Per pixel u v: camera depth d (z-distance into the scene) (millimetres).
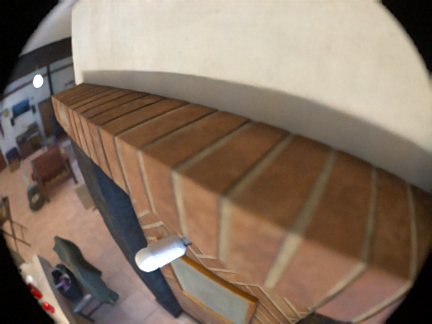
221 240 207
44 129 4796
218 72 299
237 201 165
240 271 208
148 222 791
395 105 163
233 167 202
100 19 424
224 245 208
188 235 246
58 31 925
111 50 451
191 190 191
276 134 263
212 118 300
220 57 284
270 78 255
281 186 180
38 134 4372
